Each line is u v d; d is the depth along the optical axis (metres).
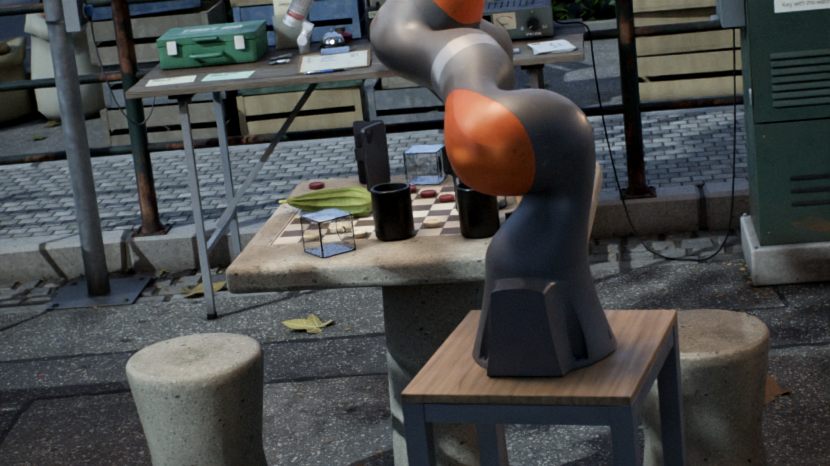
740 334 3.965
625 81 6.301
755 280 5.676
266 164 7.465
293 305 5.990
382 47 3.313
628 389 2.933
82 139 6.178
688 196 6.350
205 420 4.109
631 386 2.944
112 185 7.383
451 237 3.813
